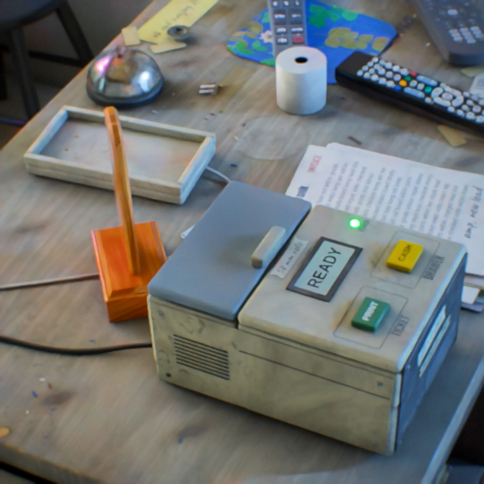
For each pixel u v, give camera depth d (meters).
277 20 1.437
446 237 1.157
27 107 2.543
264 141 1.306
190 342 0.995
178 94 1.374
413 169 1.233
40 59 2.774
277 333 0.939
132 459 1.003
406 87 1.327
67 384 1.064
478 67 1.392
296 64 1.311
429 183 1.216
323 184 1.220
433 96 1.313
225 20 1.483
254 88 1.377
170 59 1.425
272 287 0.967
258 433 1.019
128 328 1.112
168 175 1.245
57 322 1.120
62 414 1.040
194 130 1.279
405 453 0.998
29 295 1.147
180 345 1.004
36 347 1.092
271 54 1.421
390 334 0.926
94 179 1.247
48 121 1.345
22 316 1.127
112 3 2.727
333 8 1.490
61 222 1.221
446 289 0.967
